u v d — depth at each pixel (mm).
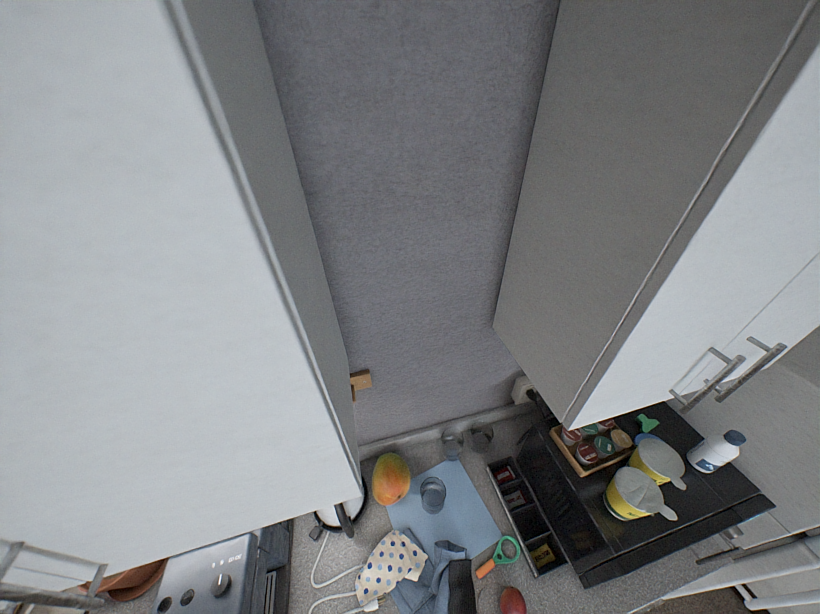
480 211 573
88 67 121
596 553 694
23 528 296
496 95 454
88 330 188
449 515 916
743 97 245
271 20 340
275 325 226
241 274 193
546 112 464
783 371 682
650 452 700
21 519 286
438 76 418
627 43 327
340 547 862
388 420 968
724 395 569
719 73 257
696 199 294
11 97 120
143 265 173
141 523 351
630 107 337
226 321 212
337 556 846
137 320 193
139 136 138
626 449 804
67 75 120
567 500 771
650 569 810
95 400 223
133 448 267
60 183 140
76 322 183
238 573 596
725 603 1368
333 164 451
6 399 203
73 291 172
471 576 804
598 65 365
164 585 584
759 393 732
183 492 335
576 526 753
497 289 723
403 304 669
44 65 117
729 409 801
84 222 153
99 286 174
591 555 715
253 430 299
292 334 236
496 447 1083
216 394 254
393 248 571
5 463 238
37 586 377
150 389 231
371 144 448
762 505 701
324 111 407
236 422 284
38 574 359
